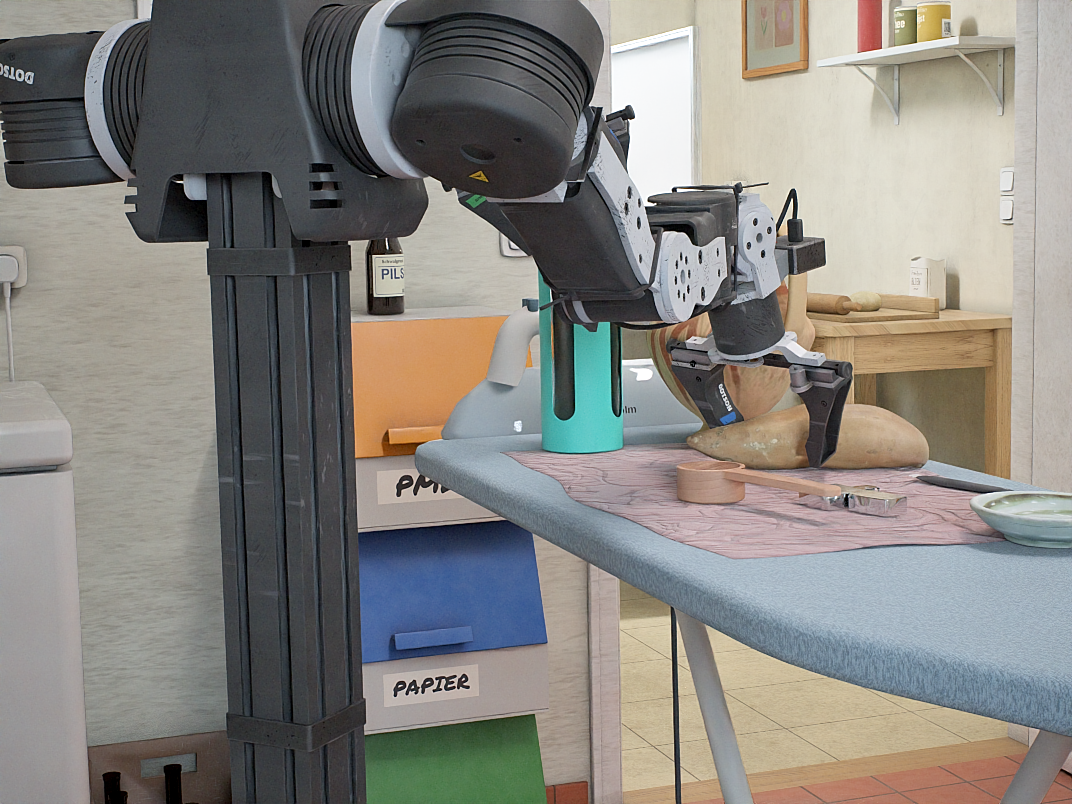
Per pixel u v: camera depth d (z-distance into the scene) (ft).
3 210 8.690
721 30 21.649
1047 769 3.486
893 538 3.678
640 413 5.669
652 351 5.117
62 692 6.995
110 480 9.003
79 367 8.892
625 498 4.244
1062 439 10.520
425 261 9.452
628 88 16.697
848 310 15.824
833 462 4.583
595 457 4.931
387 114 3.124
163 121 3.281
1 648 6.896
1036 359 10.738
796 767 10.931
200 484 9.163
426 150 3.115
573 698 10.015
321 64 3.130
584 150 3.238
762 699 12.421
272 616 3.394
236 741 3.472
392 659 8.463
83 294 8.862
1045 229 10.572
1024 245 10.975
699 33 15.069
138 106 3.331
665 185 15.964
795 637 3.017
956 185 16.923
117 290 8.917
